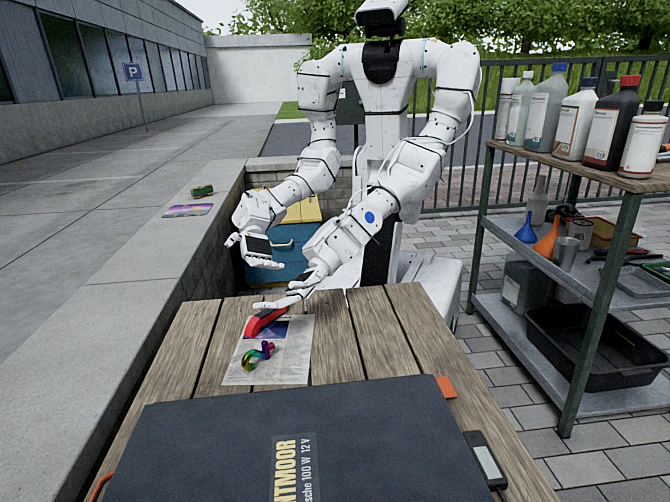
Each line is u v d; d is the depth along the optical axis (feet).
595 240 4.598
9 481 1.875
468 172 15.406
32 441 2.085
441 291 4.525
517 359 5.196
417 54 3.404
